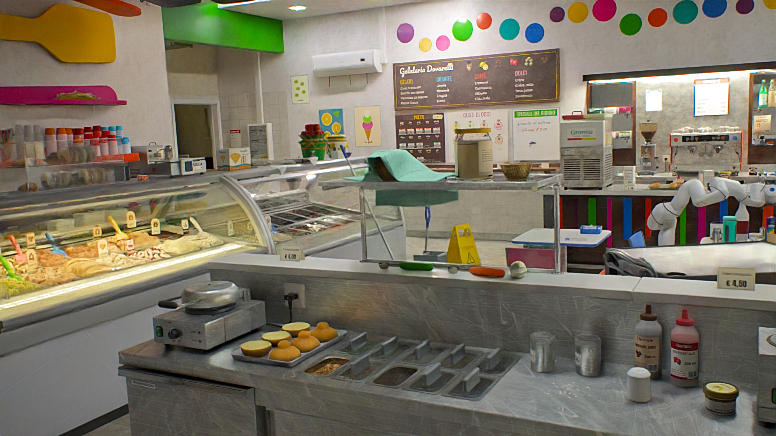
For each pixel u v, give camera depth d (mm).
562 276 2074
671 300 1826
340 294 2332
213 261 2568
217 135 11258
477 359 2007
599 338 1848
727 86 7766
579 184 6415
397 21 9569
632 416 1584
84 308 3669
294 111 10573
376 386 1836
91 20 7363
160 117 8367
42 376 3440
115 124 7782
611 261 2715
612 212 6388
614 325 1917
